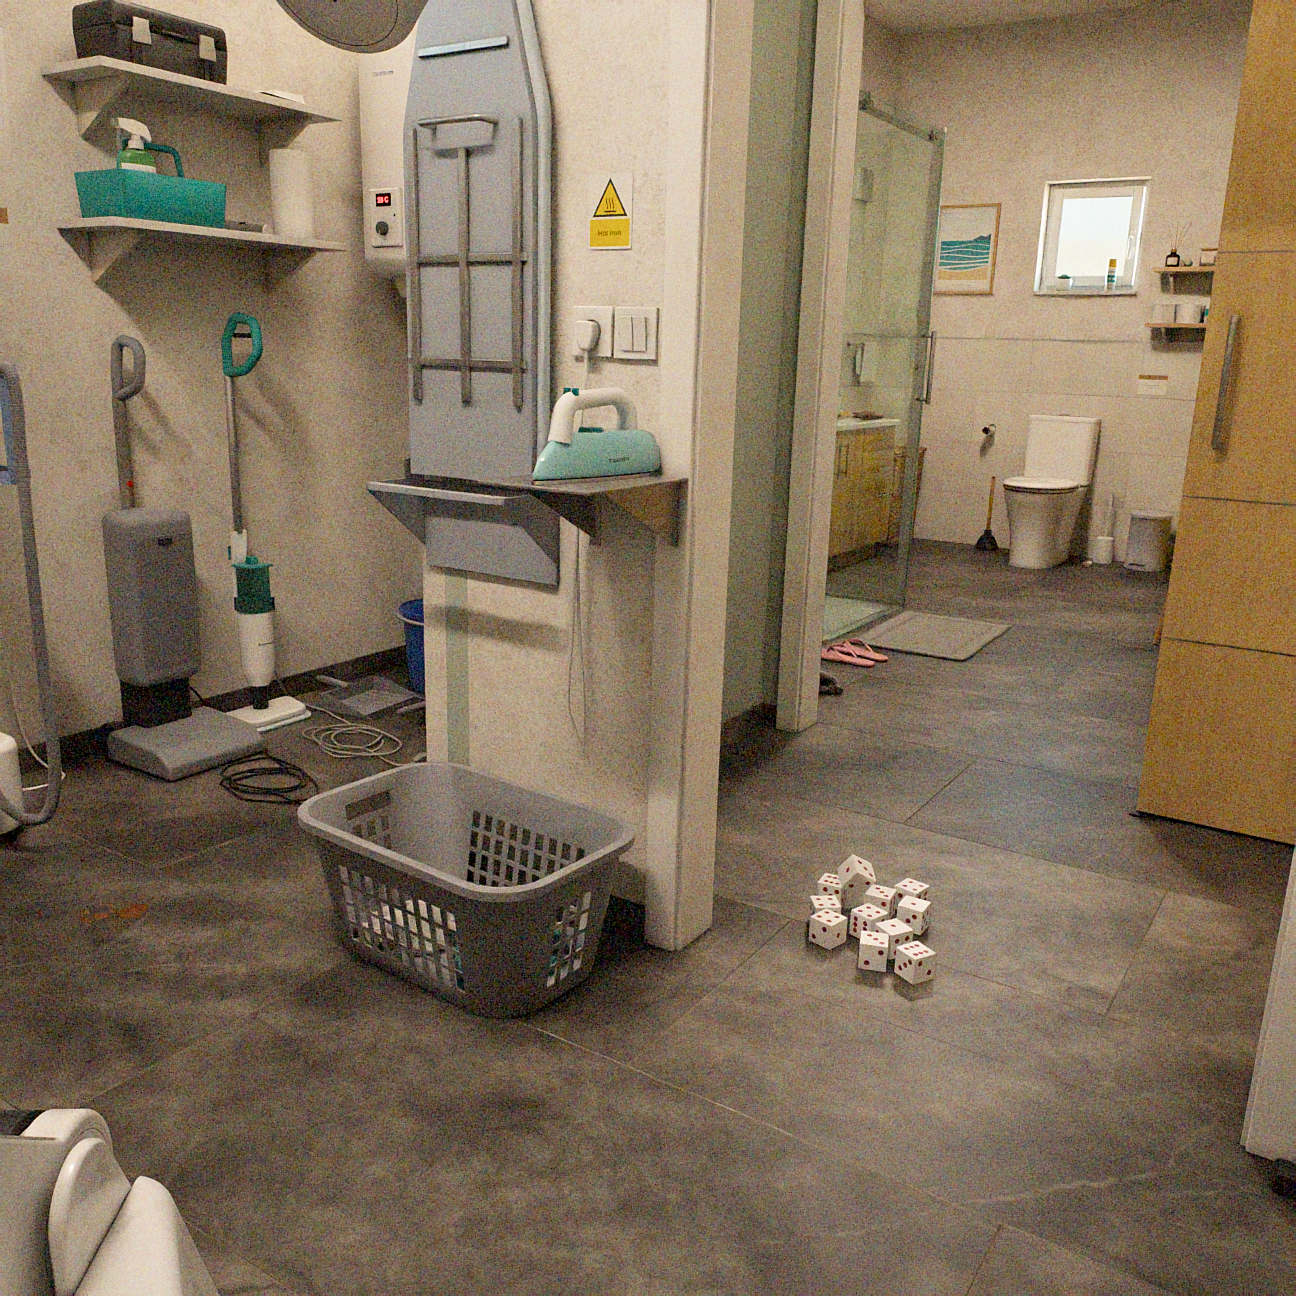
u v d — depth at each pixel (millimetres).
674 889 2155
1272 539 2632
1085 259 6473
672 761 2097
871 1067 1852
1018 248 6569
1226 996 2090
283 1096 1740
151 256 3039
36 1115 991
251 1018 1936
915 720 3618
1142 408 6373
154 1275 921
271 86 3259
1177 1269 1458
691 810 2142
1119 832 2804
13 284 2756
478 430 2123
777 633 3446
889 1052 1893
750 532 3281
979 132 6558
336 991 2024
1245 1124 1684
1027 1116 1743
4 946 2140
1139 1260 1470
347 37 632
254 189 3266
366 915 2069
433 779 2358
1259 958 2227
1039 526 6197
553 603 2192
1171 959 2214
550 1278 1415
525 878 2363
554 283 2047
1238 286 2569
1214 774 2800
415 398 2178
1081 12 6147
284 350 3441
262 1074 1790
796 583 3363
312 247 3181
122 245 2819
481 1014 1957
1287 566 2626
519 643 2259
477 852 2326
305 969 2091
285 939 2193
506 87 1942
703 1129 1693
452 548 2288
